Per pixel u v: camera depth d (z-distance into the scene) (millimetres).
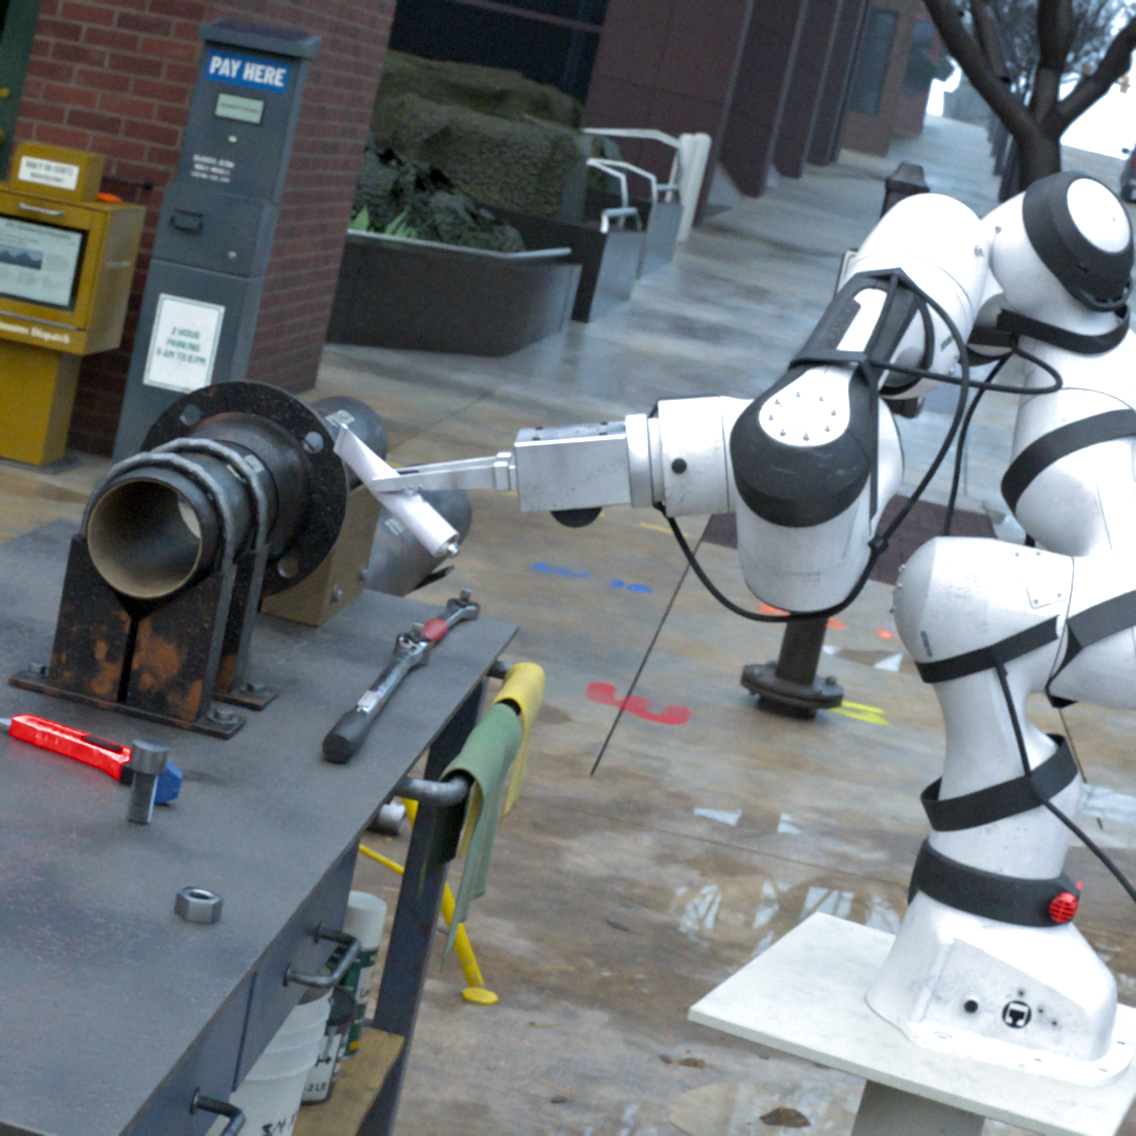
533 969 4314
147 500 2379
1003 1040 1855
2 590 2599
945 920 1866
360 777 2200
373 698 2387
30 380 7965
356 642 2723
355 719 2282
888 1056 1810
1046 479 1900
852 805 5936
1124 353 1963
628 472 1790
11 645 2382
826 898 5112
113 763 2031
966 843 1861
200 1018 1563
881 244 1901
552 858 5000
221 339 7823
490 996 4117
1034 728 1881
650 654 7190
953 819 1866
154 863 1844
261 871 1883
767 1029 1818
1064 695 1857
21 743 2069
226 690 2357
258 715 2332
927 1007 1865
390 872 4685
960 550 1848
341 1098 2795
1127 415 1926
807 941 2052
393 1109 3050
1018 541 11492
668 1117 3762
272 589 2542
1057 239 1916
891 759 6505
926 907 1886
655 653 7219
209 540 2194
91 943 1649
